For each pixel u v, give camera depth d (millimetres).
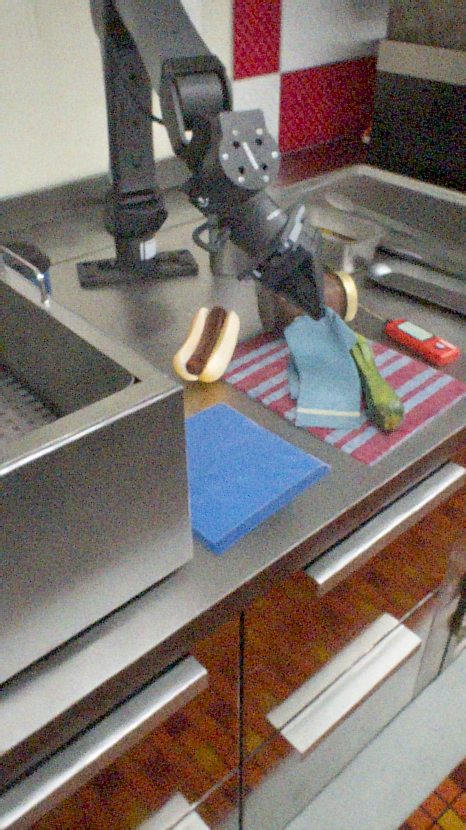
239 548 643
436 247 1144
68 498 476
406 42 1370
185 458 543
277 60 1494
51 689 529
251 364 889
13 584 478
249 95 1486
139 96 911
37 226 1279
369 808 1208
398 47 1377
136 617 581
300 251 716
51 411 672
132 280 1093
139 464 510
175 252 1135
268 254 700
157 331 966
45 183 1274
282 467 723
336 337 791
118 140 944
